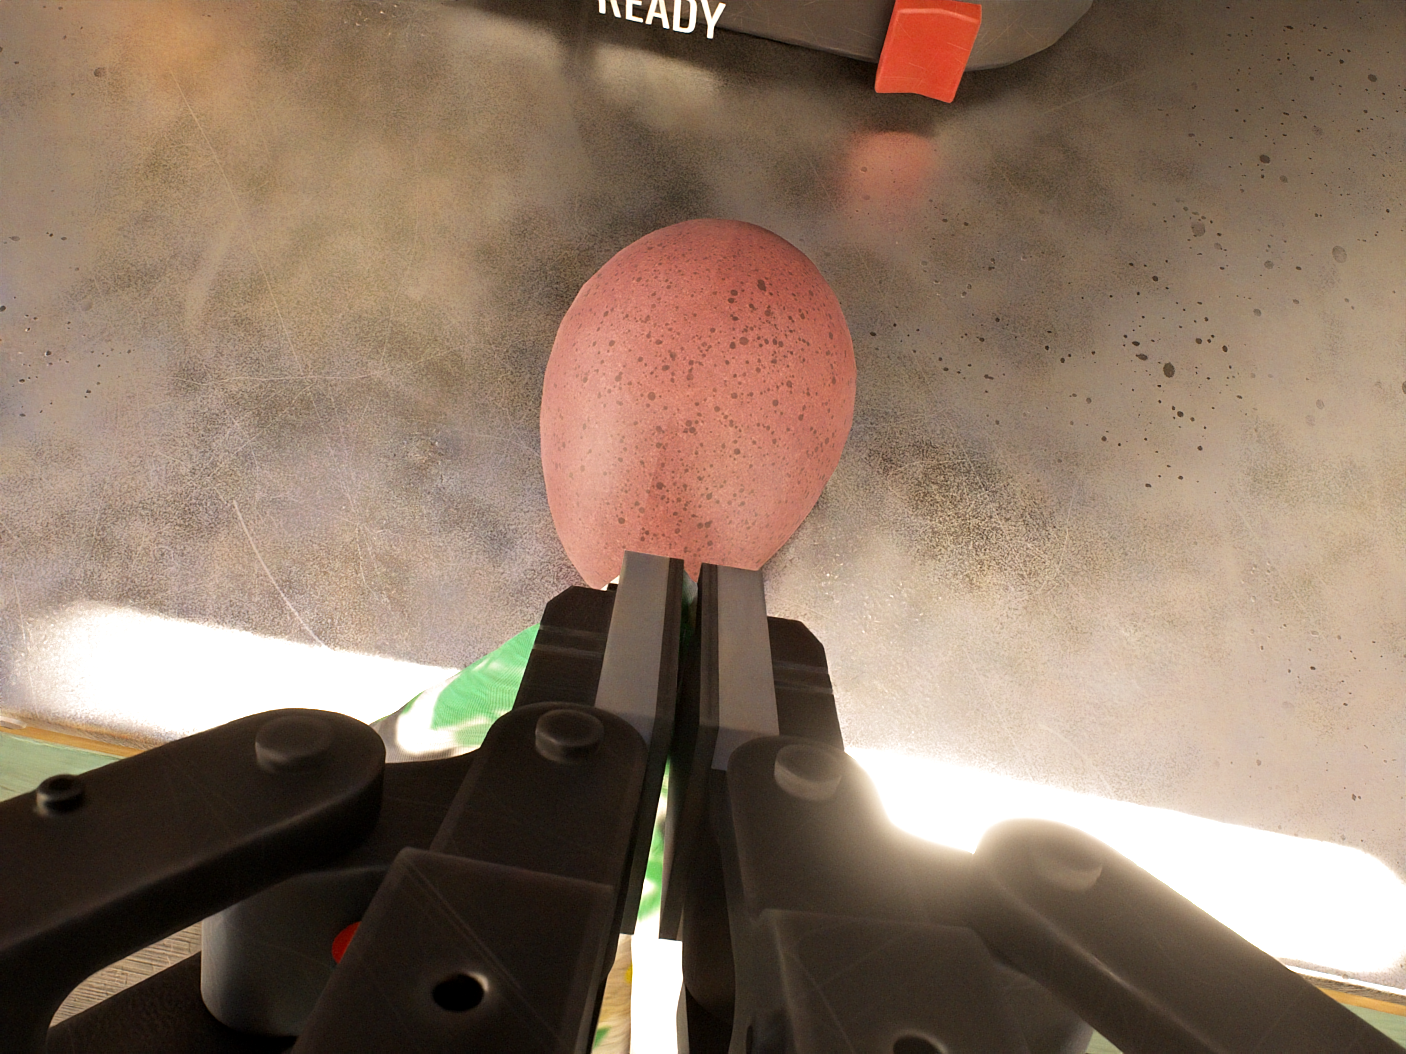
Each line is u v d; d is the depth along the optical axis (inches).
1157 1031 2.68
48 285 9.93
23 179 10.39
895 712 8.82
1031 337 10.42
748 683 3.90
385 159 10.77
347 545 9.09
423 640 8.80
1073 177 11.27
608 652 3.94
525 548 9.19
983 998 2.33
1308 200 11.36
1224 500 9.82
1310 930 8.33
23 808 2.67
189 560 8.95
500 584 9.04
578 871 2.79
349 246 10.32
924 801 8.54
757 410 7.44
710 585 4.62
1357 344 10.64
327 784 2.94
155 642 8.65
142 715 8.42
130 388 9.55
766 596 9.15
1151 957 2.85
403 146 10.85
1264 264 10.97
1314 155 11.63
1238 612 9.38
